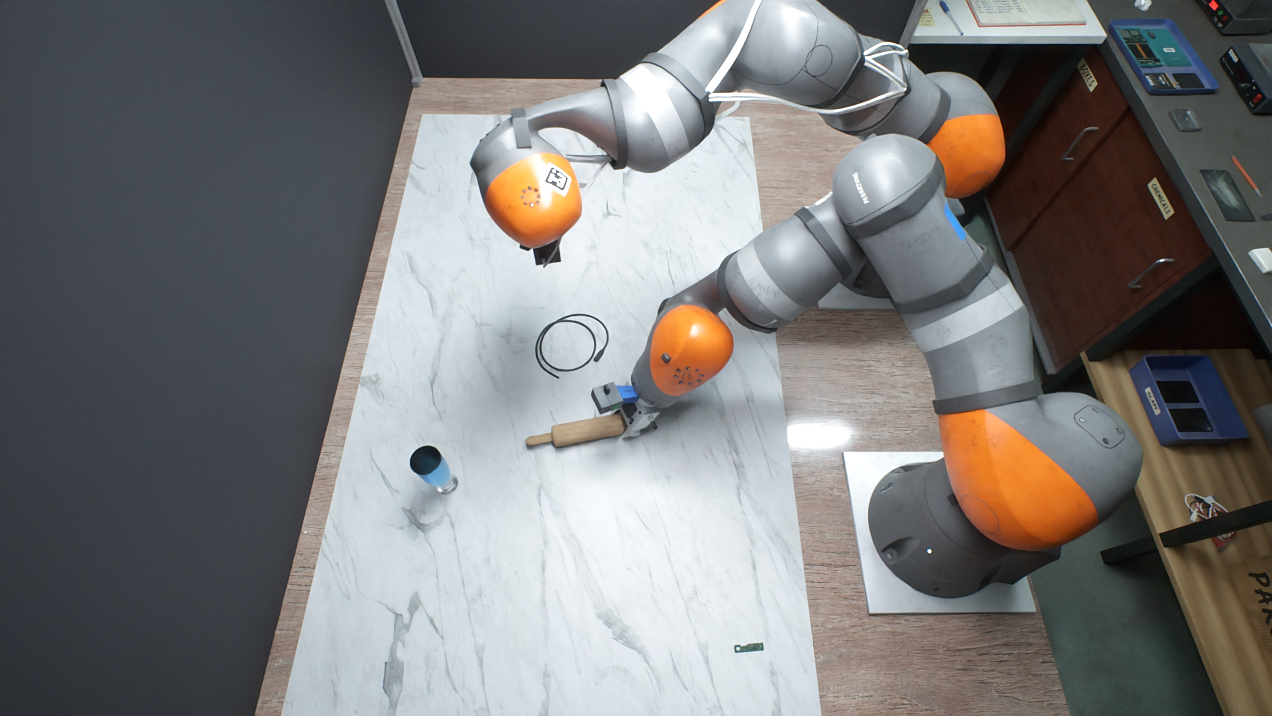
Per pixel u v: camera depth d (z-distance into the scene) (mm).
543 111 813
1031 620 1073
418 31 1581
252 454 980
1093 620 1775
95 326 696
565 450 1202
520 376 1276
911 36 1583
